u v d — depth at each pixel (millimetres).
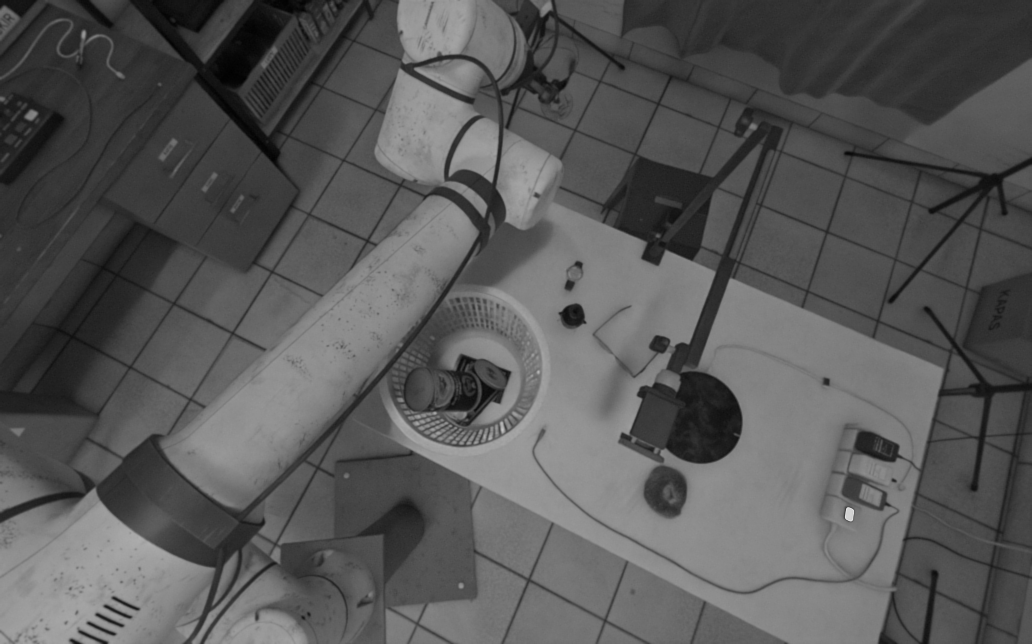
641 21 1619
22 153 1128
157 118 1204
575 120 2038
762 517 942
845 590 908
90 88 1207
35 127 1136
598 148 2002
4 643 257
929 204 1924
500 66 566
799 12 1377
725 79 1988
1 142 1126
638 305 1058
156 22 1323
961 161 1848
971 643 1522
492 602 1562
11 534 288
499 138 440
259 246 1799
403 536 1353
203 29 1537
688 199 1443
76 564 279
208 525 311
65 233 1117
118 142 1165
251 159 1574
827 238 1888
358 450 1690
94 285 1859
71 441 1650
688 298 1061
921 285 1835
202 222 1496
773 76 1876
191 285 1856
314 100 2074
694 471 966
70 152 1158
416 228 457
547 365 753
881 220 1907
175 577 304
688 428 949
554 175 526
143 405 1737
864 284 1837
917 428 984
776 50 1511
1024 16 1140
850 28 1274
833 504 916
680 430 948
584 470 968
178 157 1320
